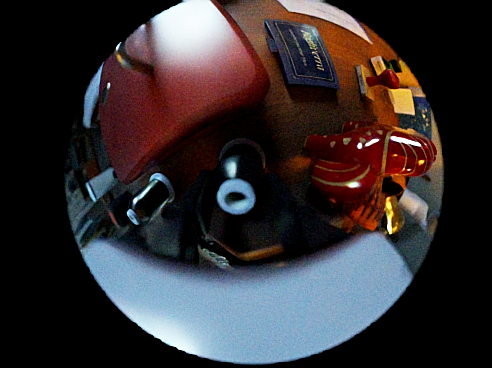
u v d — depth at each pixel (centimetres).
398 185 10.0
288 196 5.5
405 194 15.2
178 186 13.6
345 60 5.8
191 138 7.2
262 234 8.1
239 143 10.9
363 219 11.2
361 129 5.4
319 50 5.1
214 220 10.8
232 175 5.8
